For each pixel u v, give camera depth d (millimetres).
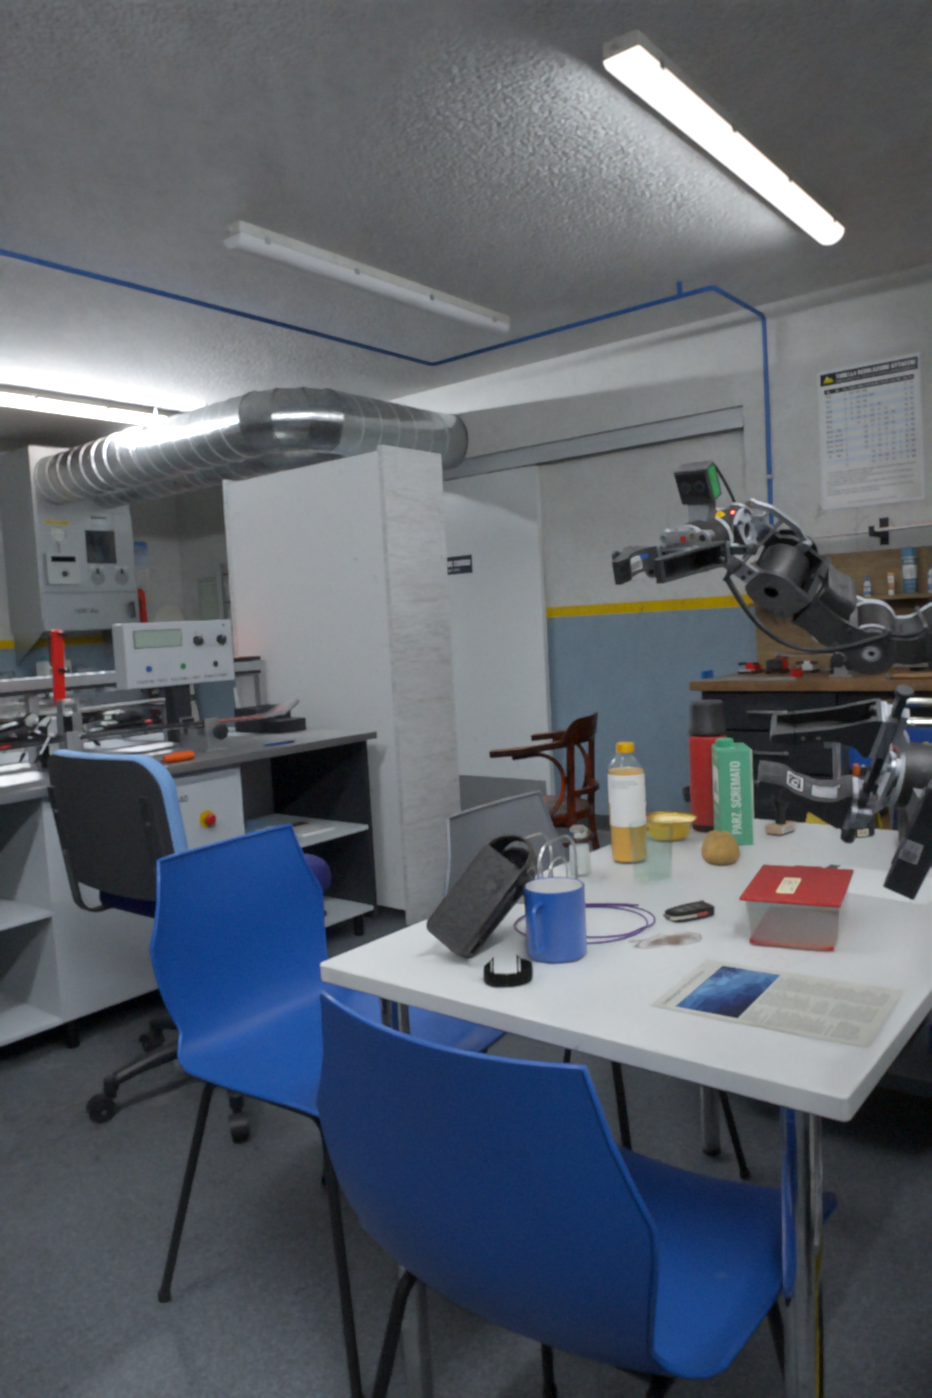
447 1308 1658
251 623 4314
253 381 5318
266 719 3896
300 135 2706
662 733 5076
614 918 1421
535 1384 1476
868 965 1175
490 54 2364
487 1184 887
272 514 4158
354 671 3932
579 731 3673
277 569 4171
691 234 3577
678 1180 1236
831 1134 2144
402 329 4546
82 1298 1726
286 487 4087
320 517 3974
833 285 4222
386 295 3840
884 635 1093
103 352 4620
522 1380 1486
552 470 5351
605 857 1790
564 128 2749
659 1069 979
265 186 3006
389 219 3308
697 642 4904
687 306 4423
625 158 2951
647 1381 941
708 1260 1068
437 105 2589
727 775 1812
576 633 5352
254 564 4264
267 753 3306
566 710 5441
